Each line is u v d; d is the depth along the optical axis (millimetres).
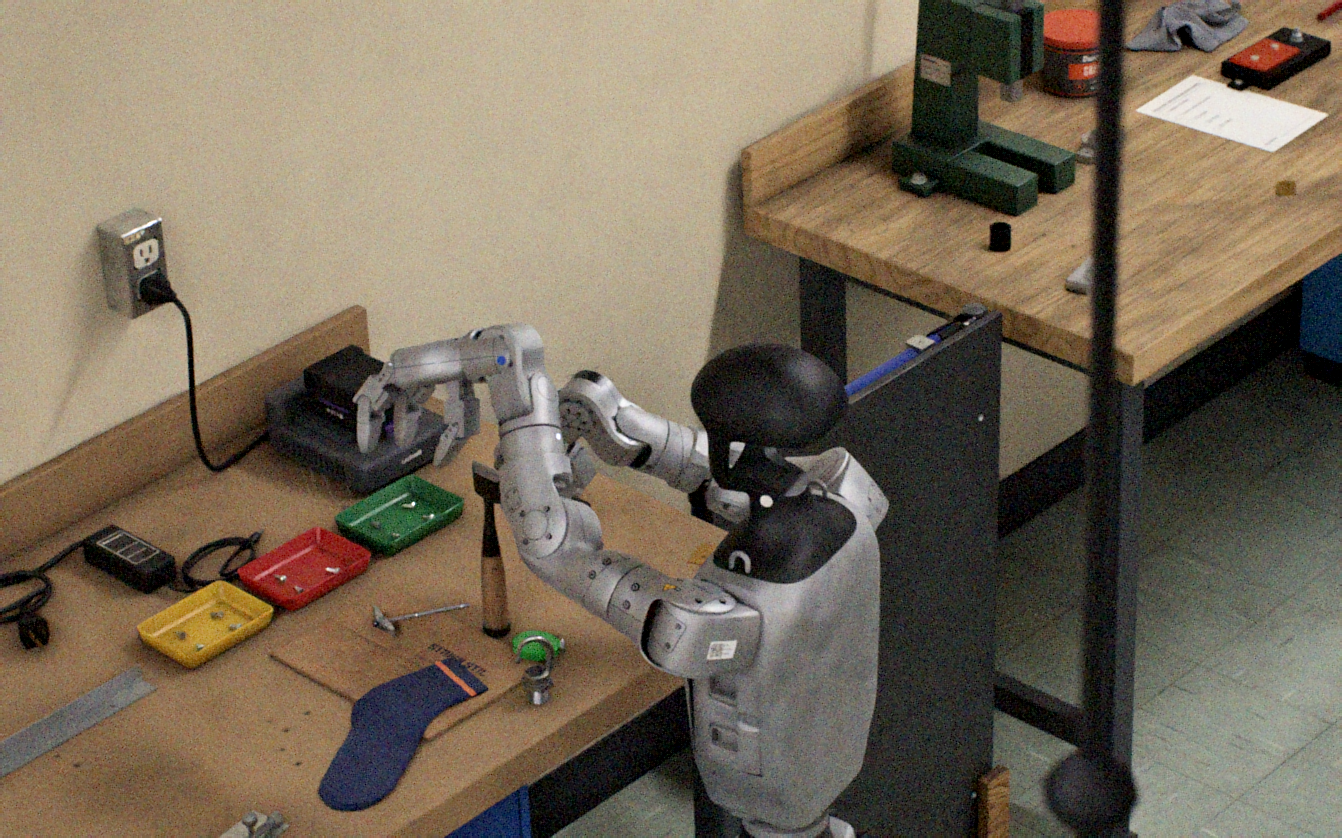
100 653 3796
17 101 3798
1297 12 5185
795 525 3382
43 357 3943
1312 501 5561
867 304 5052
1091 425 1332
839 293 4795
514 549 3941
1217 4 5210
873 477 4234
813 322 4808
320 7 4080
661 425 3668
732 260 4792
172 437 4089
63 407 3989
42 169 3854
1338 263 5738
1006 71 4620
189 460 4121
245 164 4073
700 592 3328
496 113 4355
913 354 4250
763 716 3406
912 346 4259
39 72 3807
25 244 3871
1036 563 5440
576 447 3731
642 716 4966
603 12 4439
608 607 3368
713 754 3469
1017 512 5509
